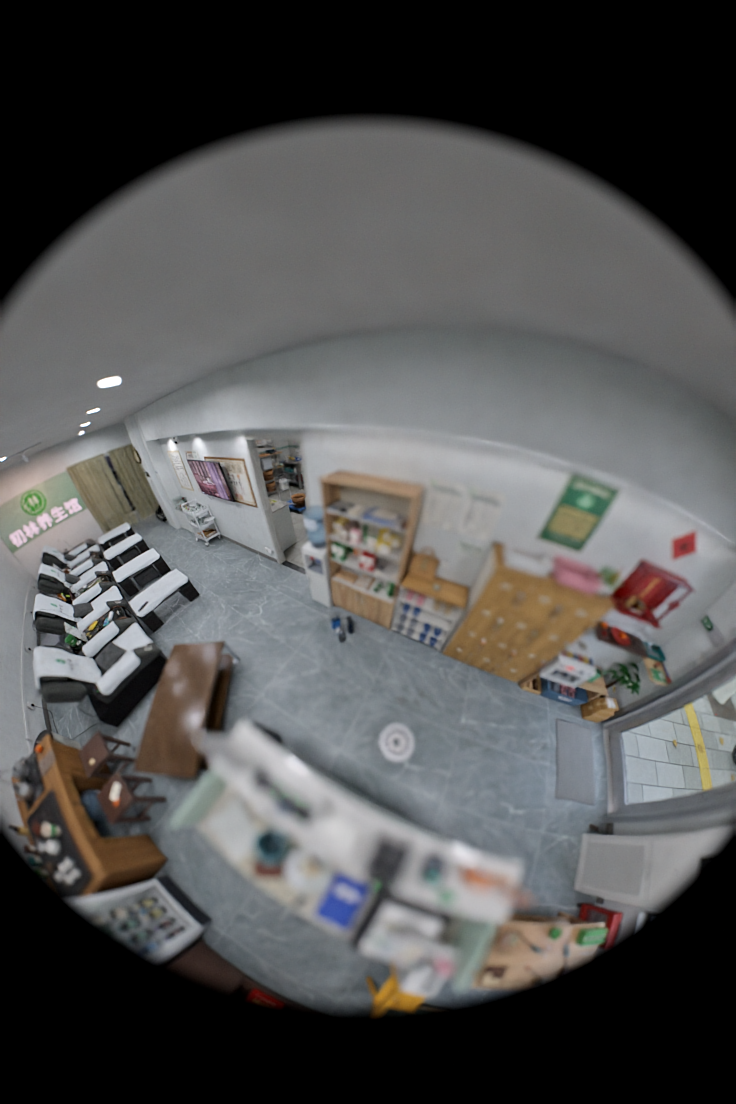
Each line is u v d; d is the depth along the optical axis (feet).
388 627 8.133
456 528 5.521
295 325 2.558
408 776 4.591
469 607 5.602
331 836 1.857
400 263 1.123
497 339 2.315
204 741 2.027
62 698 2.764
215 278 1.039
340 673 6.935
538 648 5.069
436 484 5.083
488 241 0.671
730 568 1.922
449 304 1.765
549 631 4.598
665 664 3.517
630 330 0.917
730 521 1.401
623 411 1.956
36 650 2.856
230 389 5.046
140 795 3.093
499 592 4.725
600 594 3.631
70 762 2.155
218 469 8.259
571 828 2.820
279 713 5.764
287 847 2.073
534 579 4.082
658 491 2.173
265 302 1.718
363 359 3.369
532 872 2.231
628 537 3.383
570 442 2.668
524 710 5.789
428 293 1.593
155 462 10.924
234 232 0.572
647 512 2.906
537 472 3.824
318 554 7.258
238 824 2.203
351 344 3.260
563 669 4.817
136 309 1.001
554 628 4.477
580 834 2.603
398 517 5.689
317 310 2.106
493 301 1.484
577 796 3.440
